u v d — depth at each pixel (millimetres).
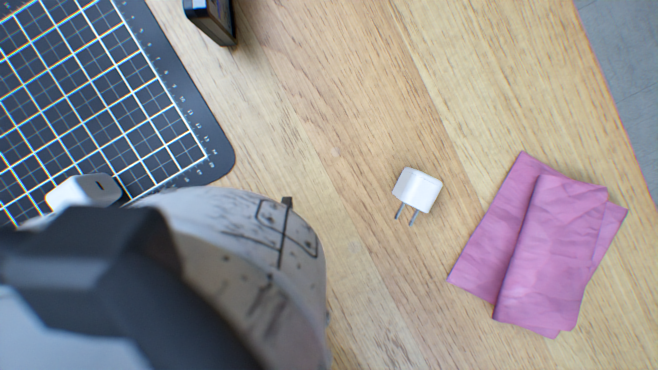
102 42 286
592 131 304
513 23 291
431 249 314
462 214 311
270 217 97
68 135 294
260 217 95
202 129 296
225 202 97
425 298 320
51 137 294
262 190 305
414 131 301
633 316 326
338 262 314
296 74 294
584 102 301
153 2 285
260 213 97
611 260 319
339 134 300
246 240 83
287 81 294
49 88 289
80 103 291
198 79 293
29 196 300
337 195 307
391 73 295
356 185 306
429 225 312
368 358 326
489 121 301
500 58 295
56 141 295
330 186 306
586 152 306
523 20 291
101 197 270
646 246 317
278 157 302
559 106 301
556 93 299
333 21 289
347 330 322
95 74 289
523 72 297
